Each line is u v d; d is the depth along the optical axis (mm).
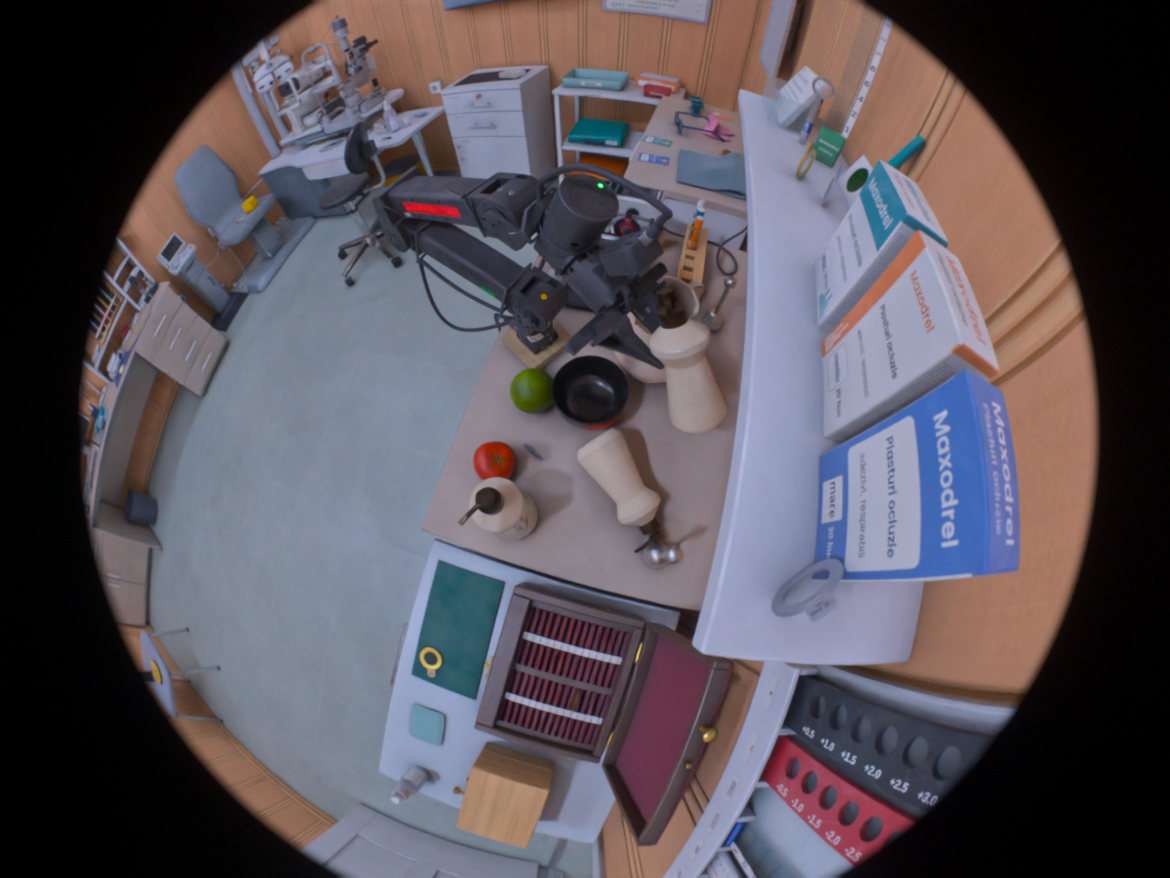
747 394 191
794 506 166
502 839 289
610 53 1192
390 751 402
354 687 1063
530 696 445
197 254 1382
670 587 500
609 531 529
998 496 61
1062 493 56
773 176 269
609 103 1507
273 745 854
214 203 1229
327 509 1324
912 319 110
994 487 62
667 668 387
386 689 1076
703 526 531
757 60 851
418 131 1418
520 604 471
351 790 842
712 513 538
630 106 1499
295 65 988
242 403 1503
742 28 847
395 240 475
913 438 102
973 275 132
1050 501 64
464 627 491
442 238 470
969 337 80
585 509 540
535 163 1707
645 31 1021
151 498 1202
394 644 1148
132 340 826
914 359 108
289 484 1355
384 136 1353
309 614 1158
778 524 163
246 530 1263
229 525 1262
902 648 134
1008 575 82
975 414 71
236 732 815
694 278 626
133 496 988
